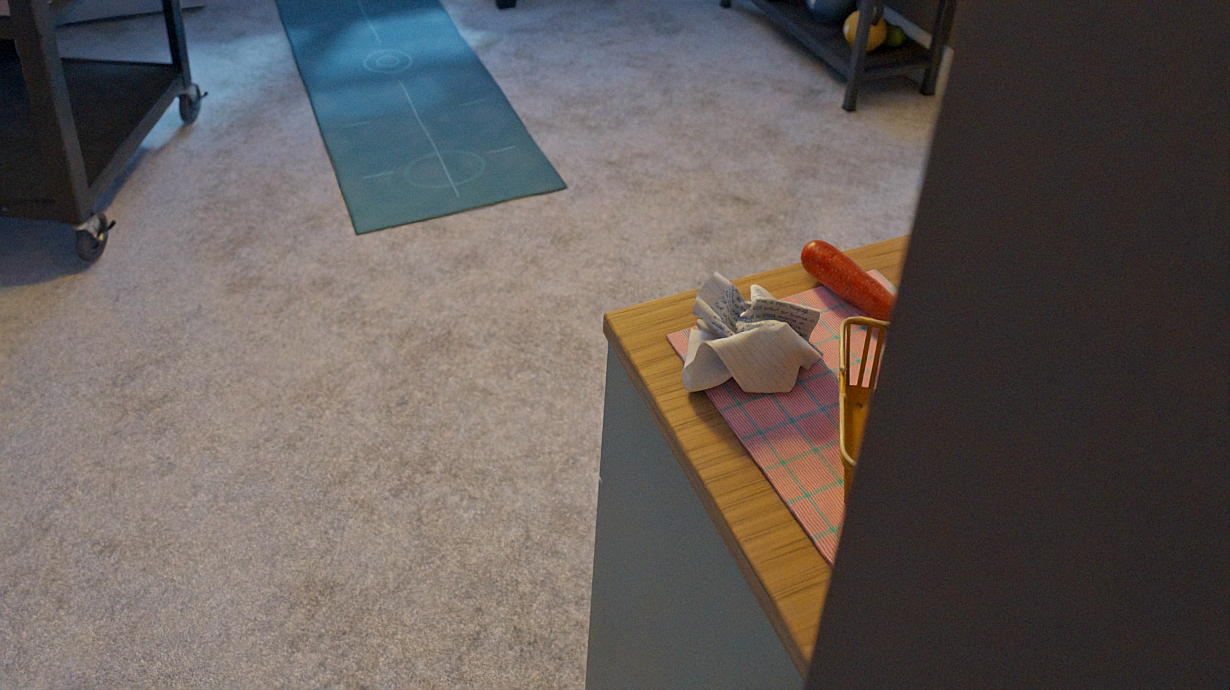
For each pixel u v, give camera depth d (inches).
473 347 85.73
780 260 96.85
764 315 37.92
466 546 69.12
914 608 12.88
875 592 13.68
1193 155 8.30
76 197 89.09
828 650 15.11
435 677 61.27
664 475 36.68
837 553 14.48
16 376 81.68
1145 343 9.00
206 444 76.17
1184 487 8.82
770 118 120.04
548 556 68.60
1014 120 10.11
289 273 93.53
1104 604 9.87
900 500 12.84
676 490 35.79
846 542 14.21
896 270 42.93
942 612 12.34
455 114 118.88
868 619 13.94
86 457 74.87
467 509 71.71
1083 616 10.15
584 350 85.73
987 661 11.66
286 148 111.93
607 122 118.37
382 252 96.51
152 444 76.05
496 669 61.78
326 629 63.75
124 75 110.50
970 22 10.51
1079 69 9.27
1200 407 8.56
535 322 88.58
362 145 112.39
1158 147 8.60
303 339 86.09
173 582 66.30
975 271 10.95
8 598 65.06
